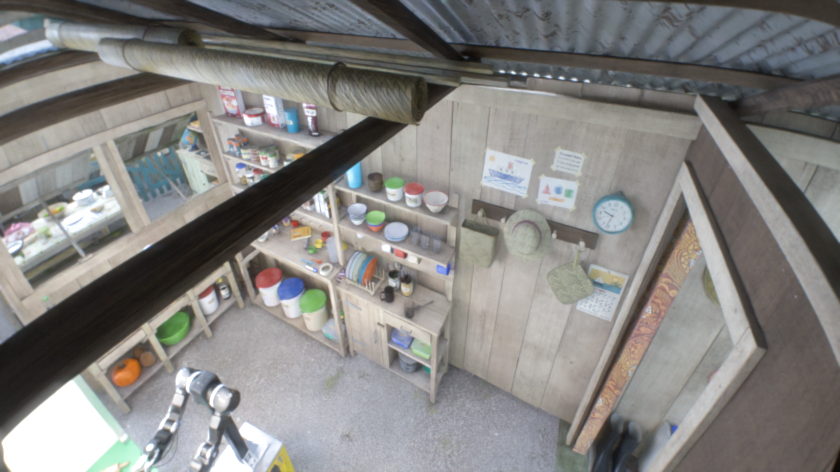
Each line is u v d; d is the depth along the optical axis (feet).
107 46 4.402
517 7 3.374
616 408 8.143
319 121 8.803
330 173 2.361
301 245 10.362
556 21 3.718
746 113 4.143
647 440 8.106
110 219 12.872
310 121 8.284
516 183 6.834
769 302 2.559
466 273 8.605
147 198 18.238
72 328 1.206
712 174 4.117
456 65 3.621
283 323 11.977
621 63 4.248
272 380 10.279
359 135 2.675
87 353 1.241
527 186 6.745
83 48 5.731
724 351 6.254
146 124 9.530
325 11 4.983
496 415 9.437
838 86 2.443
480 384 10.158
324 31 6.381
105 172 8.885
